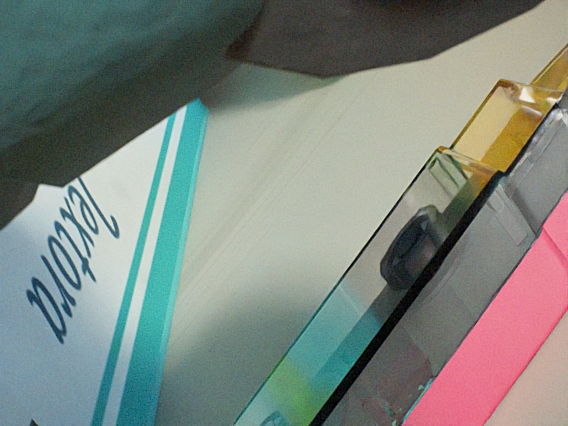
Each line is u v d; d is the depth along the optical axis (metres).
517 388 0.157
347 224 0.246
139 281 0.304
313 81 0.338
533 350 0.157
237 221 0.313
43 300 0.258
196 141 0.401
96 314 0.275
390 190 0.238
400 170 0.240
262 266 0.274
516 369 0.157
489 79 0.231
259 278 0.270
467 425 0.156
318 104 0.319
